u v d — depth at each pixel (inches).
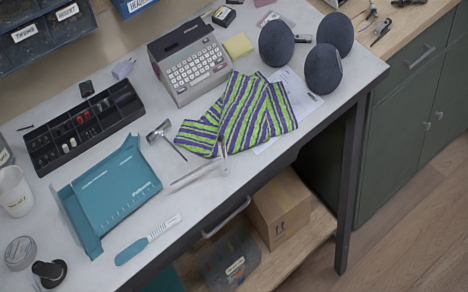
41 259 40.17
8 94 49.34
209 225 44.54
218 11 57.12
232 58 52.25
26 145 46.77
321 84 45.92
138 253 39.36
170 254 40.10
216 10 57.31
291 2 57.73
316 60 45.67
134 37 55.16
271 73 50.64
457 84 73.91
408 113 67.98
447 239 77.33
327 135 71.21
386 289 73.38
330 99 47.37
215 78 49.60
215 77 49.62
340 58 47.60
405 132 70.55
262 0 58.67
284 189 68.31
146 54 54.83
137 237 40.28
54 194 44.06
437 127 77.49
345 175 60.44
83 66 52.87
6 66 42.09
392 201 82.36
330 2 59.69
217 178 43.03
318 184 80.45
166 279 60.10
